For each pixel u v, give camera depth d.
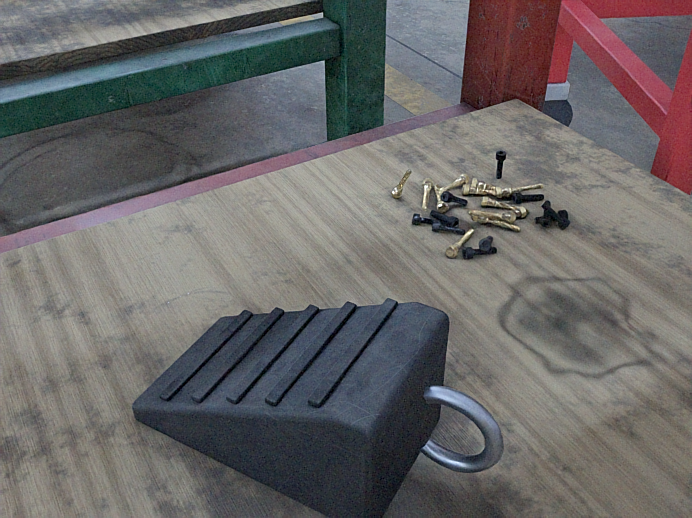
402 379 0.301
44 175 0.995
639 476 0.349
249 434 0.324
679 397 0.387
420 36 1.383
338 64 0.917
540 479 0.348
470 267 0.477
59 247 0.499
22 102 0.735
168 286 0.465
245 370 0.350
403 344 0.315
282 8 0.881
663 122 0.679
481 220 0.508
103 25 0.836
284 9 0.883
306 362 0.325
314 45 0.873
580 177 0.564
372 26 0.889
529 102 0.689
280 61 0.861
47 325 0.437
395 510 0.336
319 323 0.360
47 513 0.336
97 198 0.948
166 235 0.509
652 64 1.268
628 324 0.432
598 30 0.839
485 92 0.682
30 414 0.383
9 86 0.750
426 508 0.336
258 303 0.451
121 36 0.808
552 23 0.649
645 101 0.712
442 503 0.338
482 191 0.541
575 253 0.488
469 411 0.298
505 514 0.333
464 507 0.336
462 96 0.715
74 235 0.510
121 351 0.419
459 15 1.471
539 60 0.665
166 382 0.376
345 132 0.961
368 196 0.546
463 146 0.604
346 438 0.287
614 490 0.343
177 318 0.441
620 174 0.567
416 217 0.511
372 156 0.593
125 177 0.989
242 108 1.150
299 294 0.457
